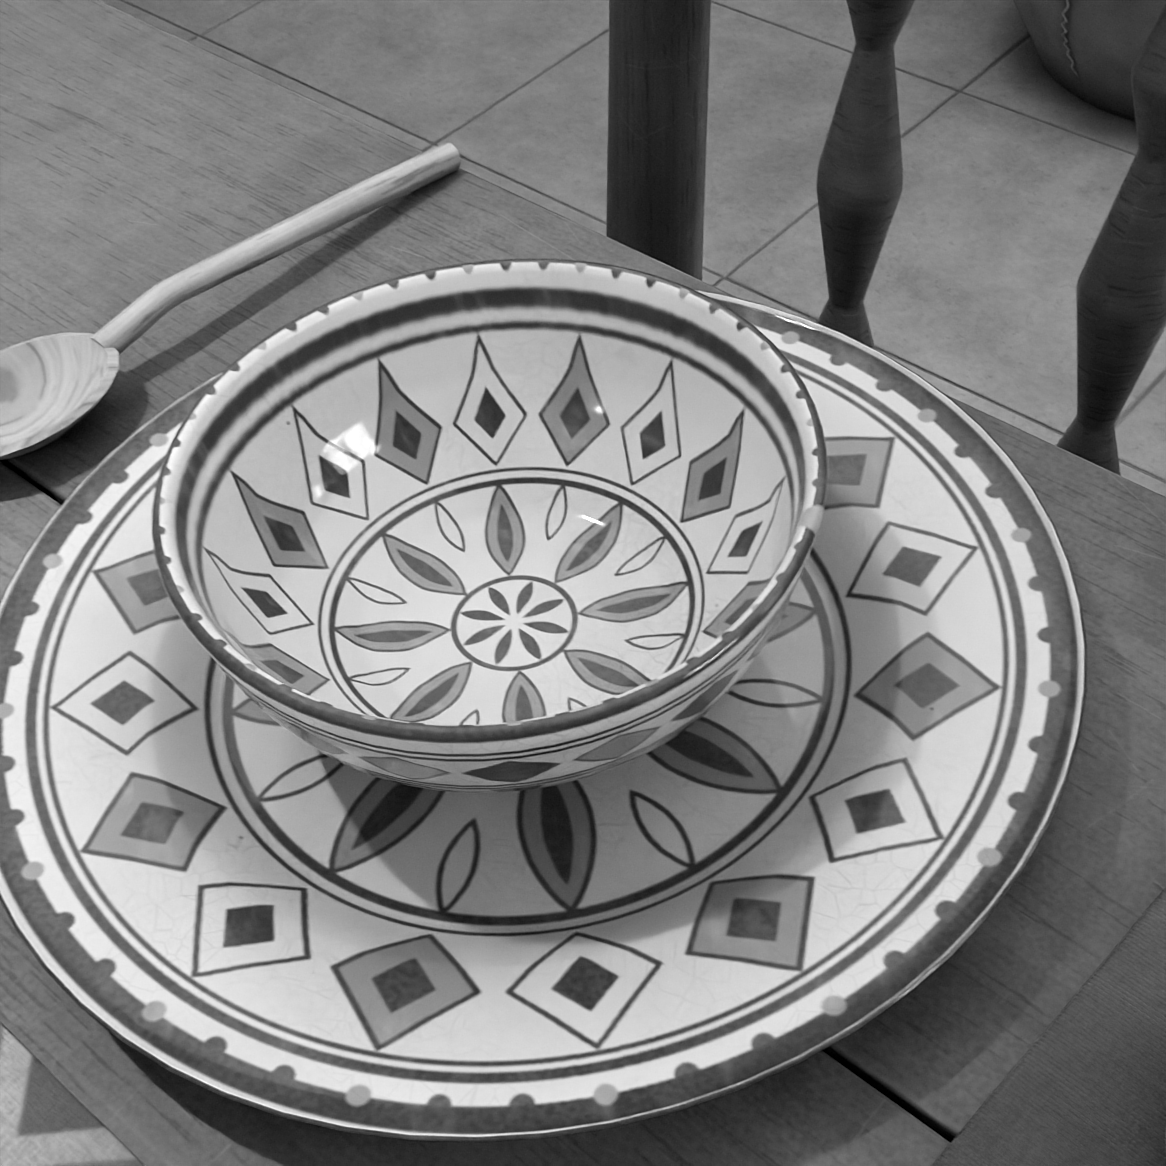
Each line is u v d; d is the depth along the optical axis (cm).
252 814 36.7
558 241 50.9
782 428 36.0
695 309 37.8
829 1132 31.8
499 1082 30.9
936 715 35.8
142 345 49.2
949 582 38.2
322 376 39.0
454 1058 31.4
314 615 37.8
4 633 38.9
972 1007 33.3
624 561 39.1
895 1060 32.7
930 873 33.0
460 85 197.1
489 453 40.6
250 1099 30.8
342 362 39.1
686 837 35.5
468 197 52.8
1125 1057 31.5
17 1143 32.8
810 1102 32.3
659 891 34.7
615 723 30.8
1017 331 160.5
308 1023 32.1
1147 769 36.7
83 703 37.7
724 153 183.8
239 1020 32.2
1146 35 169.7
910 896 32.7
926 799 34.4
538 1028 31.7
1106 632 39.3
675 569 38.4
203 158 55.5
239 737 38.2
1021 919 34.5
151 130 56.8
